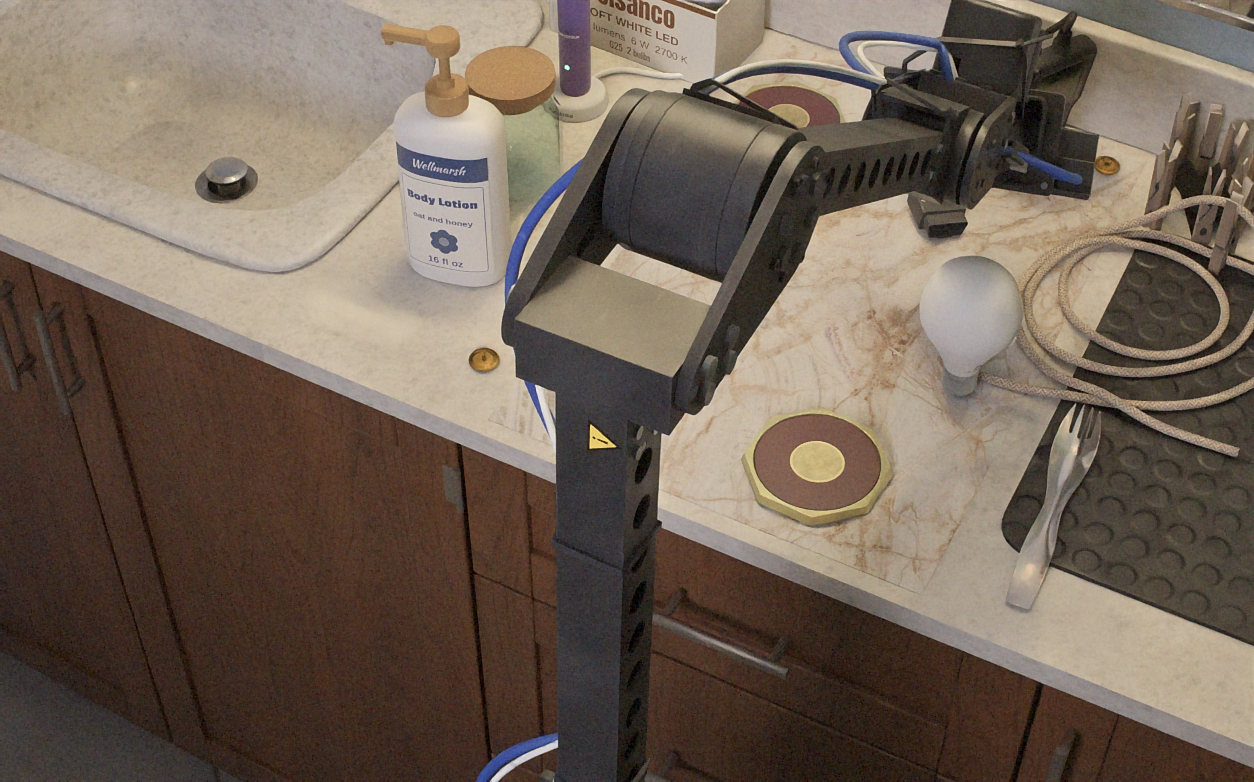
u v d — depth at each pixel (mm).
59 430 1717
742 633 1401
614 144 765
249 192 1762
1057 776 1263
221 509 1672
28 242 1501
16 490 1863
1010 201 1528
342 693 1785
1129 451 1334
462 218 1406
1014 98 1155
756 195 740
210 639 1854
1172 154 1478
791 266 784
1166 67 1511
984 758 1343
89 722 2207
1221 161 1507
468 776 1752
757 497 1305
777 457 1325
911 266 1474
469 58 1646
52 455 1757
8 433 1791
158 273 1473
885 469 1316
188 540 1742
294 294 1455
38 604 2019
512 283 889
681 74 1639
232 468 1615
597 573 805
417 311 1442
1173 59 1503
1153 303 1440
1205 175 1515
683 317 734
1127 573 1257
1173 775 1262
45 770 2159
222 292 1458
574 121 1599
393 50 1710
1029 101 1277
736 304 732
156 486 1706
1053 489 1306
